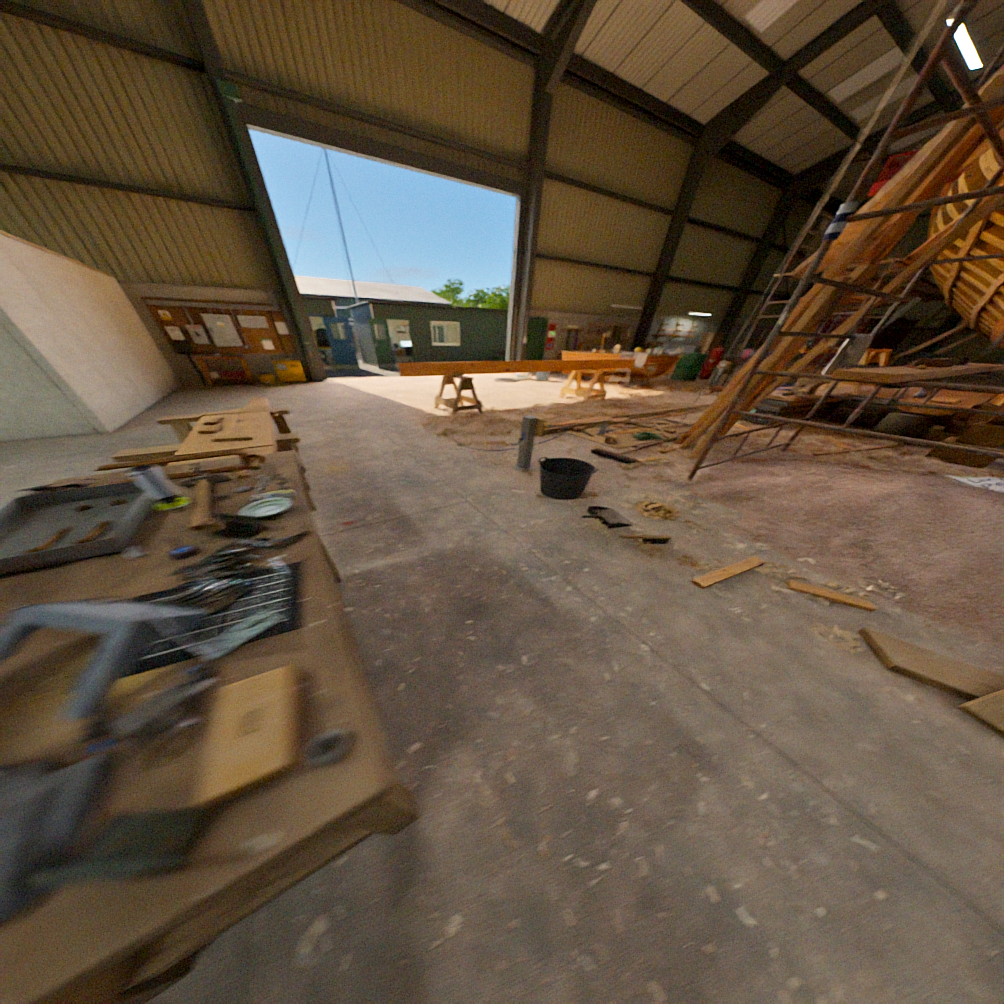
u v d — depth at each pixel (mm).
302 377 7840
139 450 1692
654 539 1836
